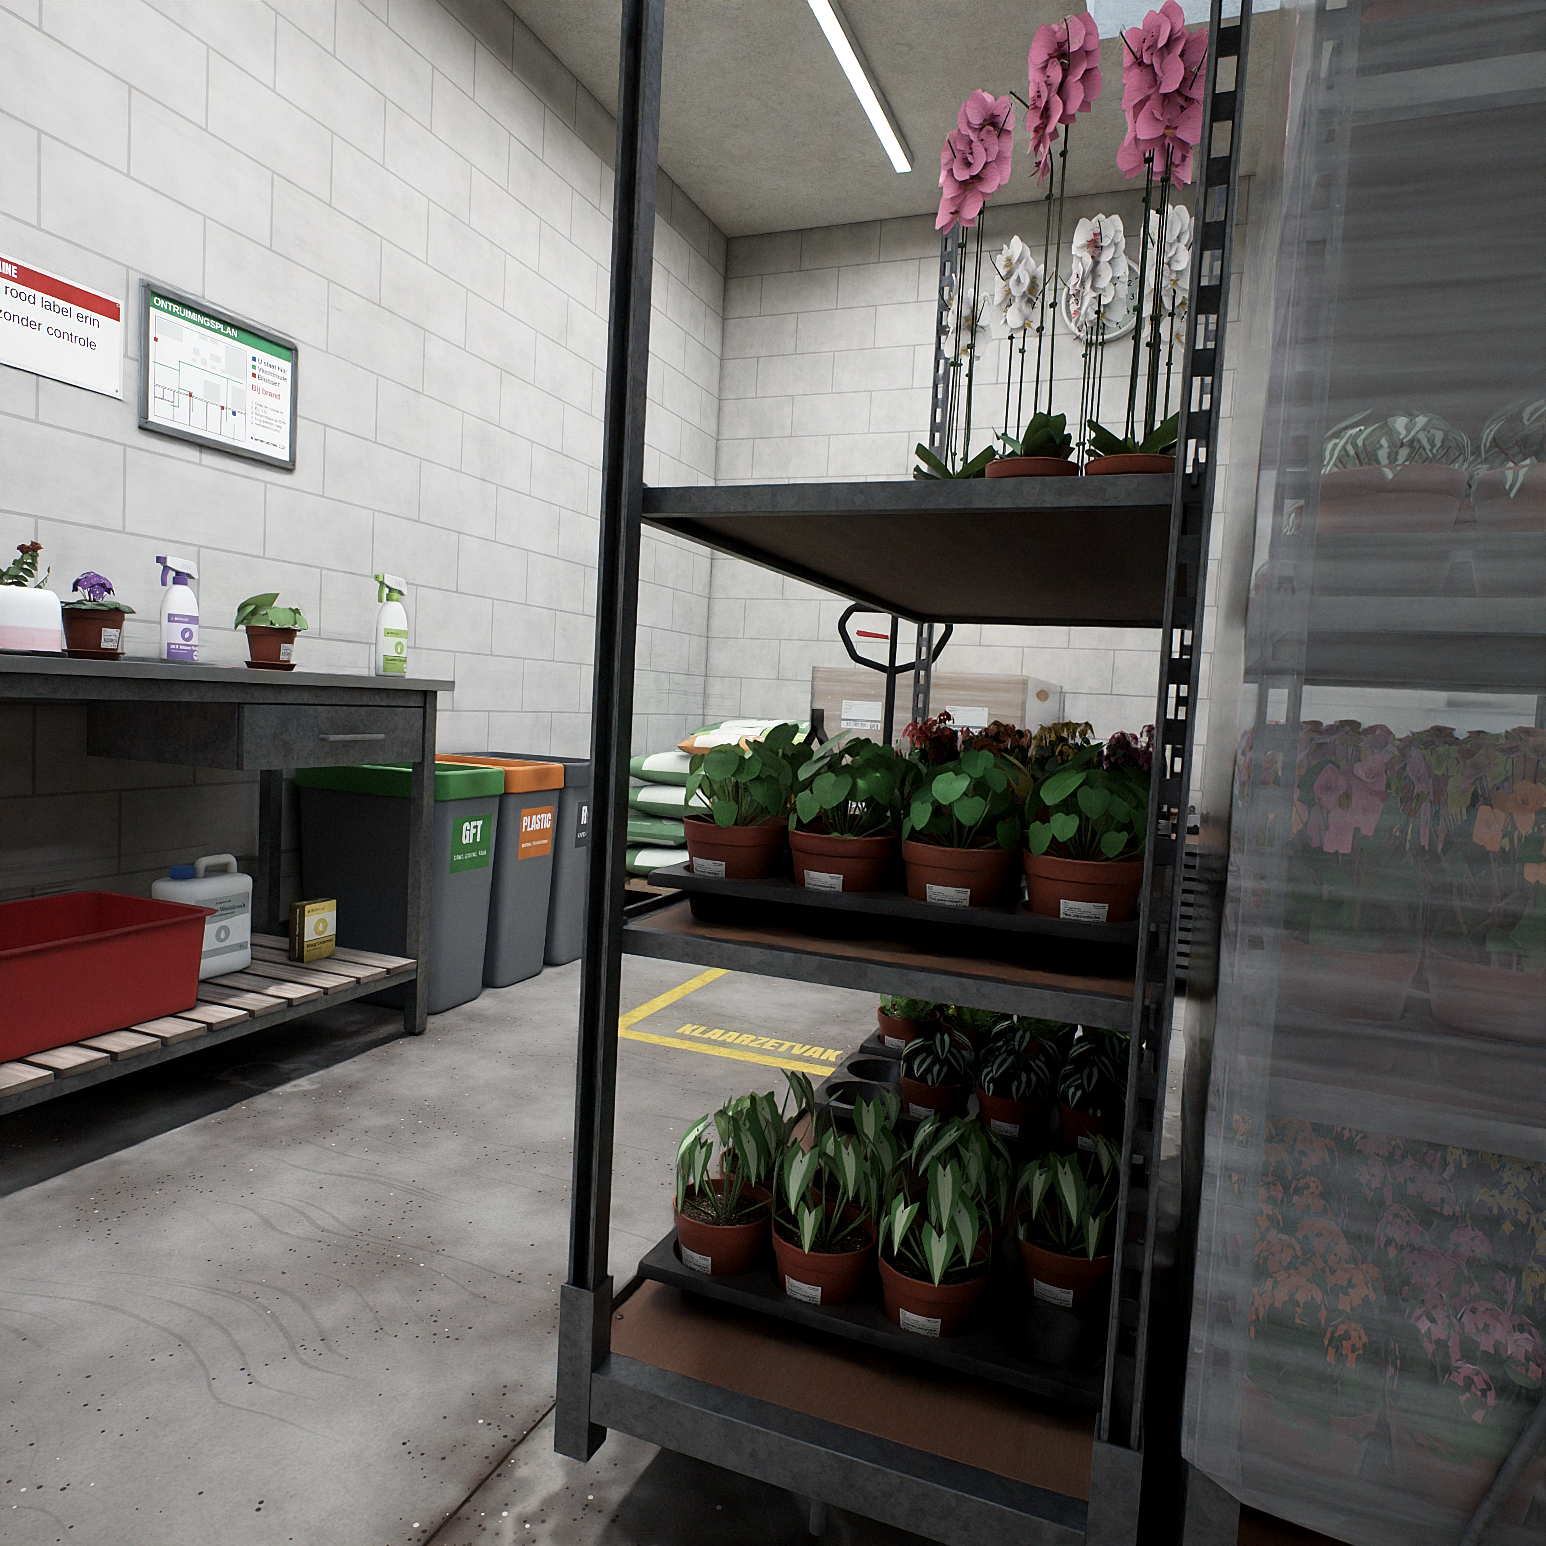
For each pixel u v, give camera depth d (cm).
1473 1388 85.6
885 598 189.9
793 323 518.8
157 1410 127.0
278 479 284.0
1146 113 126.4
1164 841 87.9
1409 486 84.8
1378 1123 84.2
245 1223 171.2
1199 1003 207.3
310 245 288.2
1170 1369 145.7
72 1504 112.1
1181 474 83.8
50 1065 181.5
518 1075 242.9
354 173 300.8
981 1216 124.8
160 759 218.4
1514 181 93.5
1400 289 117.5
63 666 172.2
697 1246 118.1
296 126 281.0
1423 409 87.7
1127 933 96.0
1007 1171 121.4
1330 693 439.3
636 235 100.5
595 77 397.5
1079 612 196.3
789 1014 301.5
